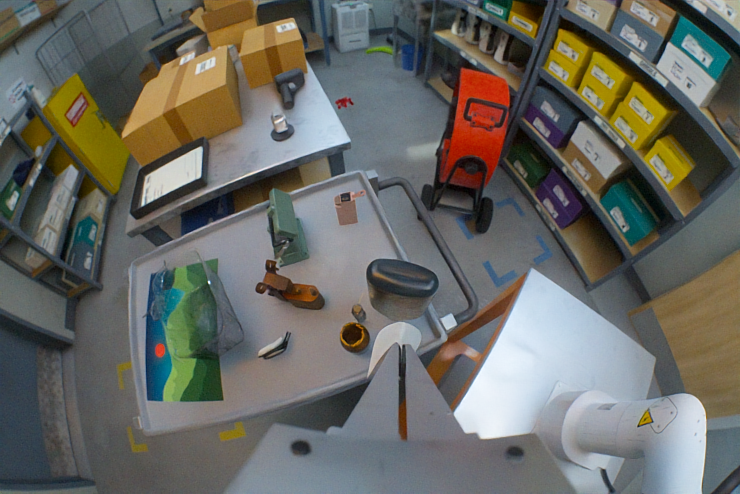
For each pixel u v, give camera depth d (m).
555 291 0.474
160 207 0.552
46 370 0.748
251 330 0.455
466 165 1.170
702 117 0.463
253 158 0.628
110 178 1.584
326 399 1.110
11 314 0.519
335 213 0.583
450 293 1.376
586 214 1.541
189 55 0.810
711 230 0.734
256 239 0.549
